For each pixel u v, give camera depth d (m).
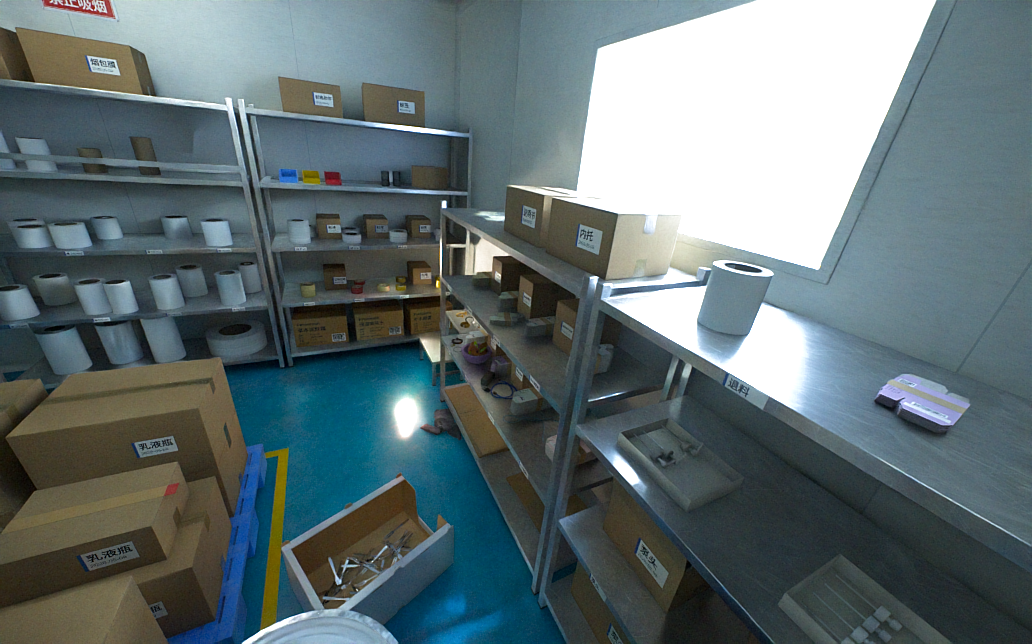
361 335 3.295
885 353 0.832
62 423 1.293
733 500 0.953
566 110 1.904
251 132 2.748
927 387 0.672
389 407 2.695
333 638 0.809
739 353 0.765
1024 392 0.721
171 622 1.242
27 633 0.770
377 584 1.380
